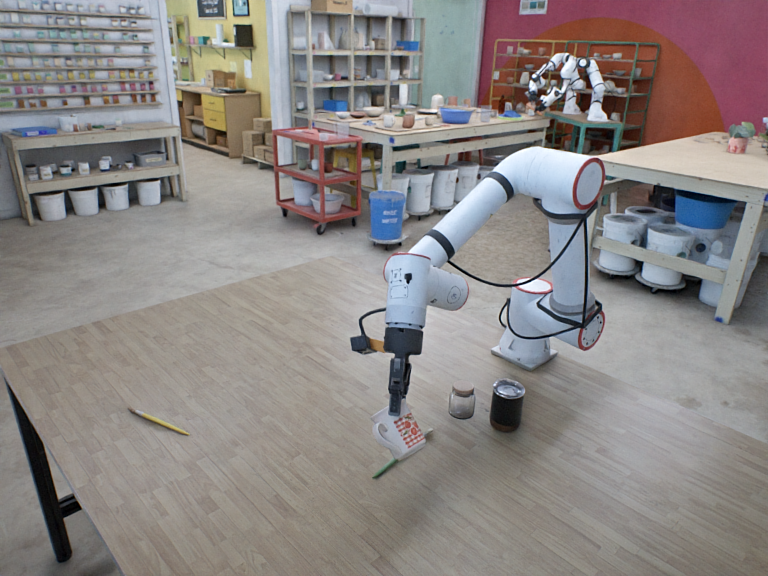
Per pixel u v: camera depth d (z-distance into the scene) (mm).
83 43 5400
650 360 3296
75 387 1477
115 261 4505
